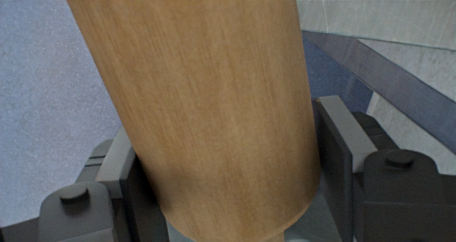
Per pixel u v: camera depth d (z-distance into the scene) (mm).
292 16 87
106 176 94
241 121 87
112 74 85
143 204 105
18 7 1169
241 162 92
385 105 1340
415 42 420
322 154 115
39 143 1344
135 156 102
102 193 86
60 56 1248
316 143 110
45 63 1247
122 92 87
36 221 89
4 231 87
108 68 85
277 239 128
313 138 106
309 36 1035
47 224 78
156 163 97
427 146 1171
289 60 88
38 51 1229
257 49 81
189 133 87
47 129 1330
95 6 75
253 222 102
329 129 103
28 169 1372
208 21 74
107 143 120
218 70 80
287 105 91
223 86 81
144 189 108
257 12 78
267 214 102
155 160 96
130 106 88
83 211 81
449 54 646
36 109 1297
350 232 98
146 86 82
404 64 734
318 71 1454
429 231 57
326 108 114
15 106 1279
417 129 1209
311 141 104
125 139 111
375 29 405
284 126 93
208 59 78
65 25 1215
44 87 1275
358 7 391
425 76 688
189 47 76
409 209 62
